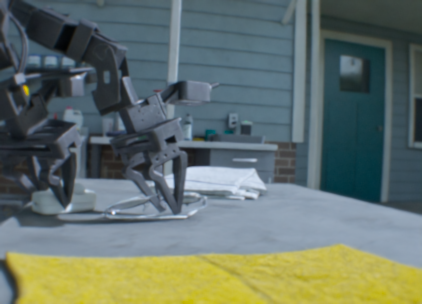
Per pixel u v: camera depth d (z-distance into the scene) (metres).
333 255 0.360
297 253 0.366
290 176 3.667
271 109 3.622
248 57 3.564
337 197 0.853
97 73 0.485
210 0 3.479
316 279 0.288
